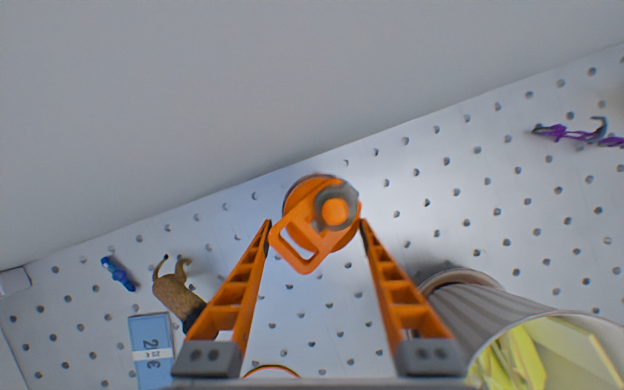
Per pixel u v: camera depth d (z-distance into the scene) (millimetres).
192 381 95
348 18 74
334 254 376
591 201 367
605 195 366
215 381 94
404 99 208
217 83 82
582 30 195
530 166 365
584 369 255
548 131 342
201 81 78
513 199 368
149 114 86
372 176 368
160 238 377
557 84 367
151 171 151
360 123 242
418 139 364
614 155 363
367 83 136
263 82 93
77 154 96
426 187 368
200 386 85
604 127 309
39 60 51
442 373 93
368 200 370
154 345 381
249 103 107
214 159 177
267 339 385
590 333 213
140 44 56
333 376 388
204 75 76
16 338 389
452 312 276
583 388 254
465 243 373
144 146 111
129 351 388
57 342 389
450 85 219
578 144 365
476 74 213
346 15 72
